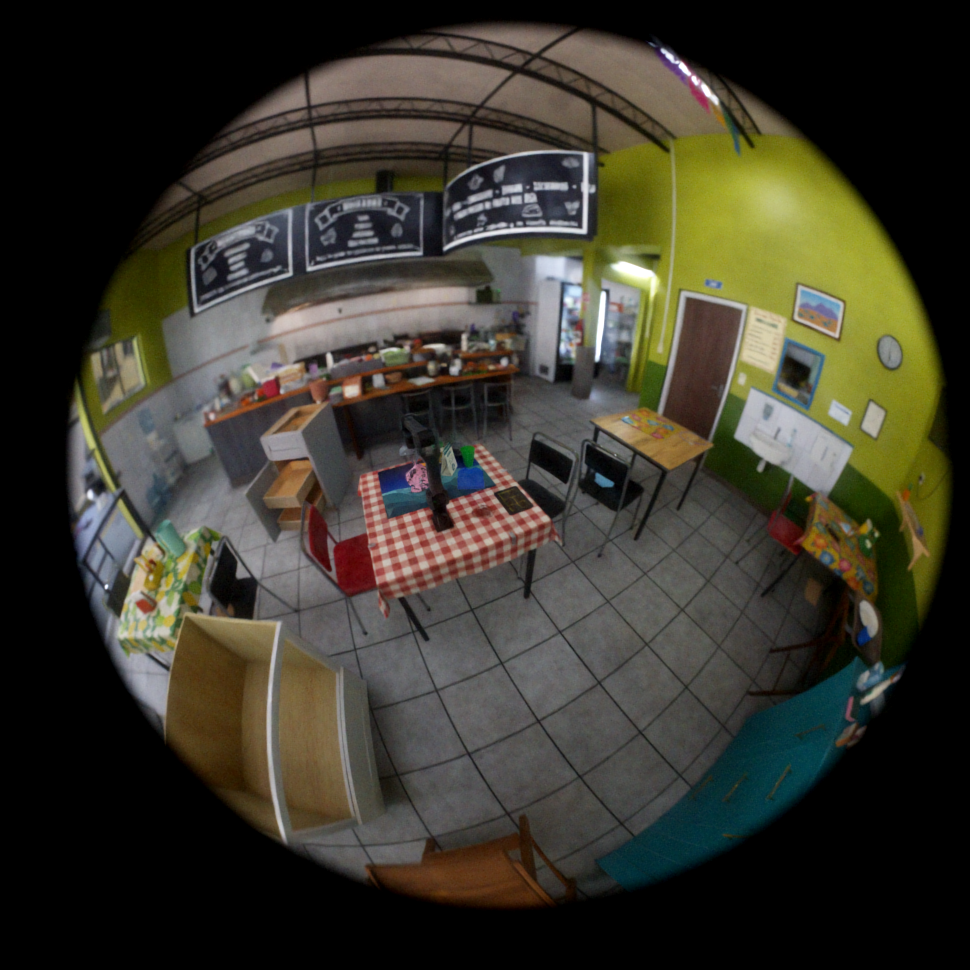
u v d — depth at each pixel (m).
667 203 1.911
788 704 0.489
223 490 2.294
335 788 0.373
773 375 1.794
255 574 1.508
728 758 0.507
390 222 2.280
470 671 1.236
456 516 1.233
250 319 2.850
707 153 1.064
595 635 1.418
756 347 1.864
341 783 0.403
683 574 1.736
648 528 2.158
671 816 0.345
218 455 2.075
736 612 1.381
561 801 0.602
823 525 1.042
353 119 0.838
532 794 0.647
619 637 1.391
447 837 0.399
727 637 1.243
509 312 5.318
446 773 0.729
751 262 1.504
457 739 0.899
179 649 0.324
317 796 0.305
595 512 2.335
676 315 2.608
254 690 0.595
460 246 2.375
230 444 2.135
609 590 1.685
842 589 1.049
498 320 5.342
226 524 1.864
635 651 1.300
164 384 1.975
